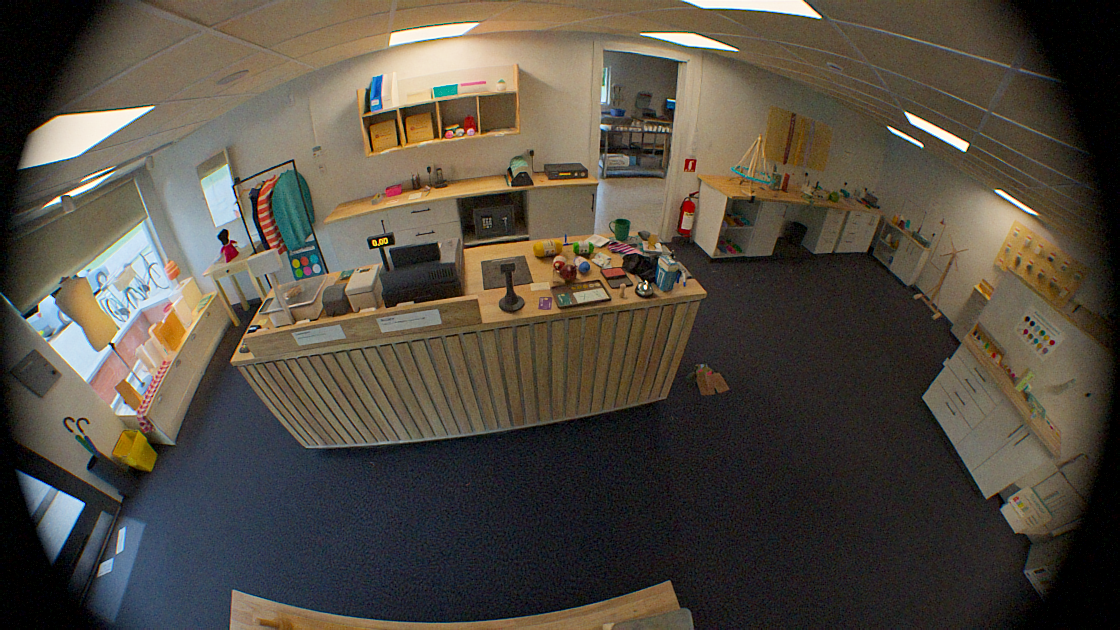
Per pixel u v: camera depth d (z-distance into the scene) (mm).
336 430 1635
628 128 5241
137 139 642
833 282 3363
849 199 3632
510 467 1822
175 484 1207
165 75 353
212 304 2346
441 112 2404
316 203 2601
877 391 2066
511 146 2795
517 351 1526
